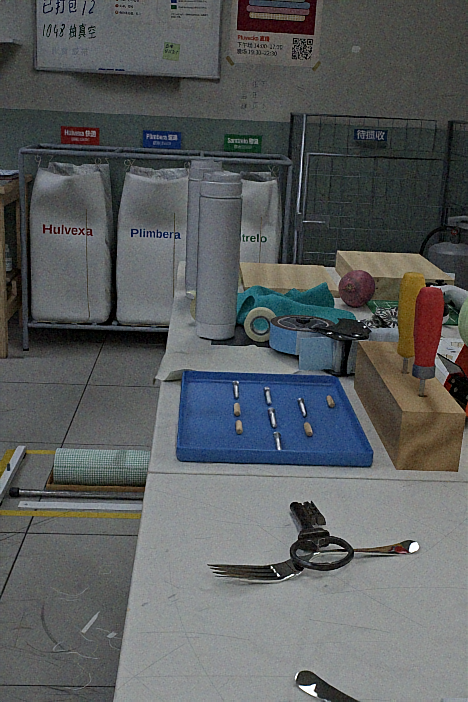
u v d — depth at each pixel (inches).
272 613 25.95
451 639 25.12
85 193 142.13
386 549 29.80
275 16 151.78
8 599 77.00
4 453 107.46
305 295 60.35
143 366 144.40
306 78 155.09
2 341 144.02
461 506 33.55
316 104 156.49
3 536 87.64
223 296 53.57
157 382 136.73
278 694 22.43
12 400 125.80
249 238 147.13
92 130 155.10
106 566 83.07
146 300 149.76
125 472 97.93
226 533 30.57
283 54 153.71
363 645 24.64
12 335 158.69
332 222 162.96
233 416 41.40
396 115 157.58
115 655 70.04
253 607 26.21
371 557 29.44
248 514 32.04
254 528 31.02
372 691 22.73
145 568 28.06
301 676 22.98
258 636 24.81
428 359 36.98
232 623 25.36
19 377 135.90
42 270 147.12
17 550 85.12
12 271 157.78
